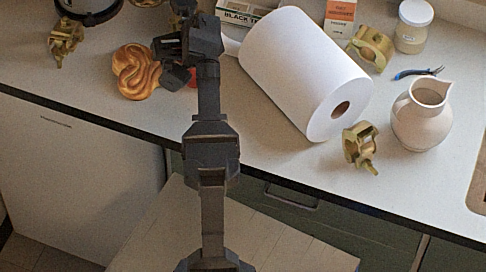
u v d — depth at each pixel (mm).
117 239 2754
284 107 2118
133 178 2436
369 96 2155
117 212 2619
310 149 2168
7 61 2293
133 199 2525
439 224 2063
